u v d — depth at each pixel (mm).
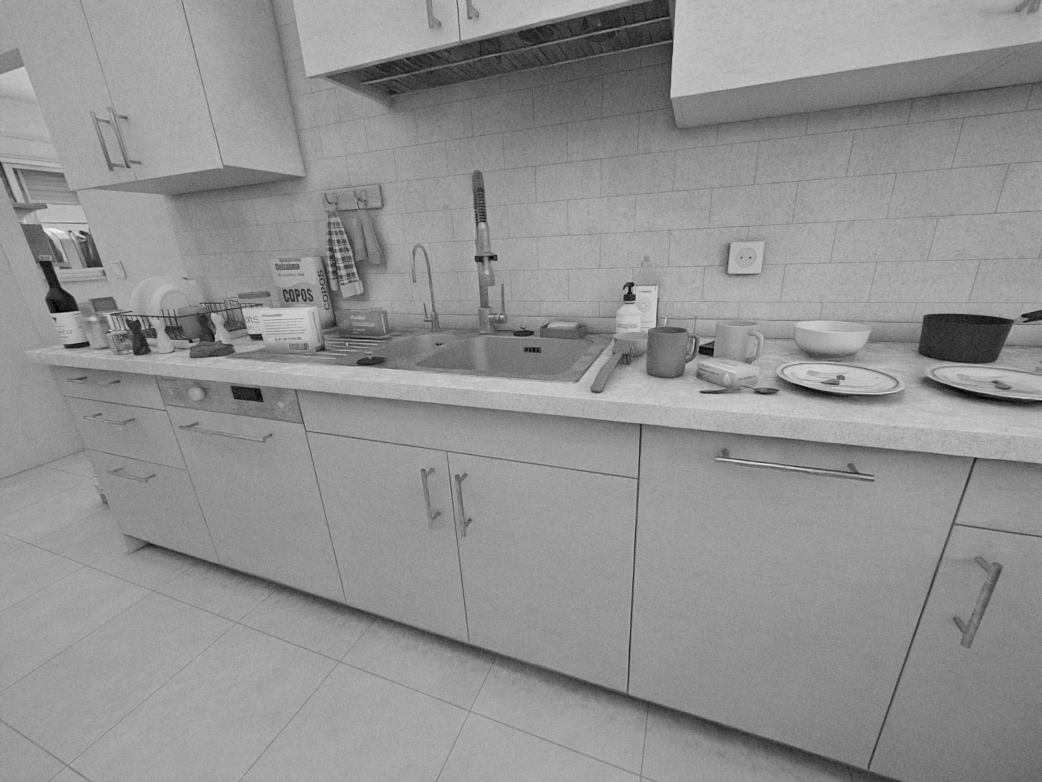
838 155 1028
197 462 1423
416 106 1347
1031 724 753
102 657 1356
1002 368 801
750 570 846
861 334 918
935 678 786
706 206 1158
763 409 720
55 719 1178
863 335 922
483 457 990
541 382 913
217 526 1512
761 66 774
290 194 1625
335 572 1349
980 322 963
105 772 1050
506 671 1252
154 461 1519
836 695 869
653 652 1001
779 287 1160
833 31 726
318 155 1528
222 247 1839
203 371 1189
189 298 1665
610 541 941
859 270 1086
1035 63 775
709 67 800
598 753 1042
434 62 1285
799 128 1037
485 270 1149
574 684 1206
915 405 708
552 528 986
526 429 923
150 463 1533
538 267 1378
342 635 1395
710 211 1159
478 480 1018
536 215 1326
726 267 1189
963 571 711
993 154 936
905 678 806
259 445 1274
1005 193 949
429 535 1140
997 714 768
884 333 1104
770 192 1099
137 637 1423
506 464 973
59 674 1307
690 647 959
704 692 986
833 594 802
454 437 1001
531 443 930
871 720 860
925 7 680
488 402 887
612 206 1241
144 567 1747
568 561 1002
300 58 1432
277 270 1632
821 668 861
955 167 964
